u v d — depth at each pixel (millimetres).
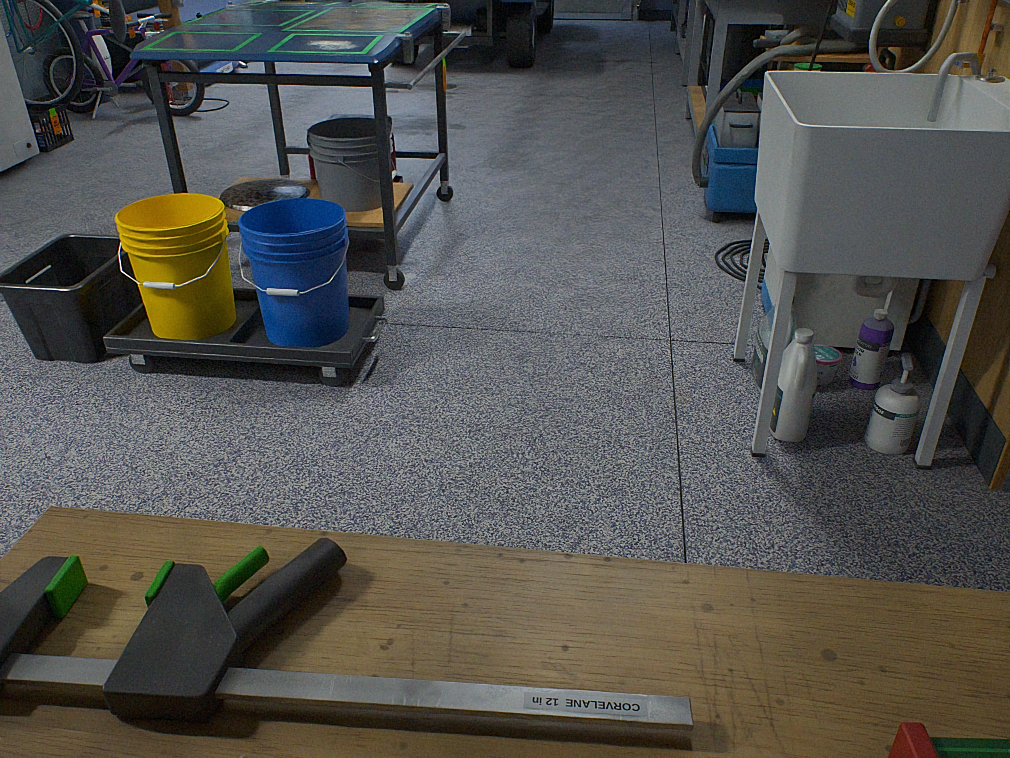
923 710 493
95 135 4915
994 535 1939
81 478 2144
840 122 2249
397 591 576
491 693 486
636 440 2269
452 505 2043
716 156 3476
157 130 5000
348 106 5472
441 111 3677
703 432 2299
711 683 510
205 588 547
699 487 2096
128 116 5288
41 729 486
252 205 3098
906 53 2924
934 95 2121
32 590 547
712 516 2002
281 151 3872
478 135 4859
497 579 585
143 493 2091
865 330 2400
